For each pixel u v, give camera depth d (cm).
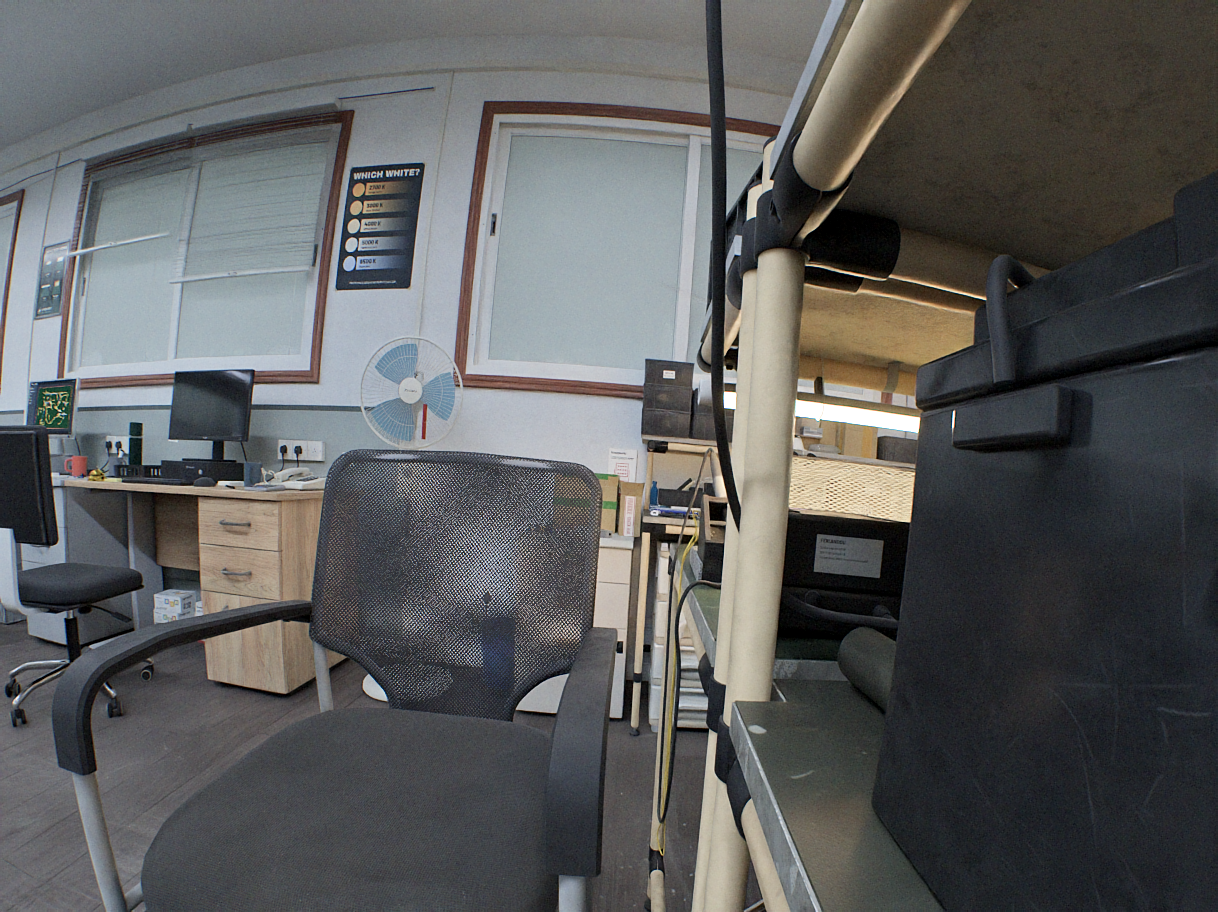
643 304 225.3
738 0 178.6
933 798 13.8
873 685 26.1
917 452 16.4
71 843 74.1
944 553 14.5
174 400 185.8
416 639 77.2
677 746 176.2
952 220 25.8
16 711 100.5
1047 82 14.4
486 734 70.1
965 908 11.5
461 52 200.7
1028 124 16.9
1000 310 11.2
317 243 207.6
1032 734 10.2
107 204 196.3
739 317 41.2
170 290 206.7
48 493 104.2
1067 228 23.4
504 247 218.6
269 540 160.0
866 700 28.6
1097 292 9.7
